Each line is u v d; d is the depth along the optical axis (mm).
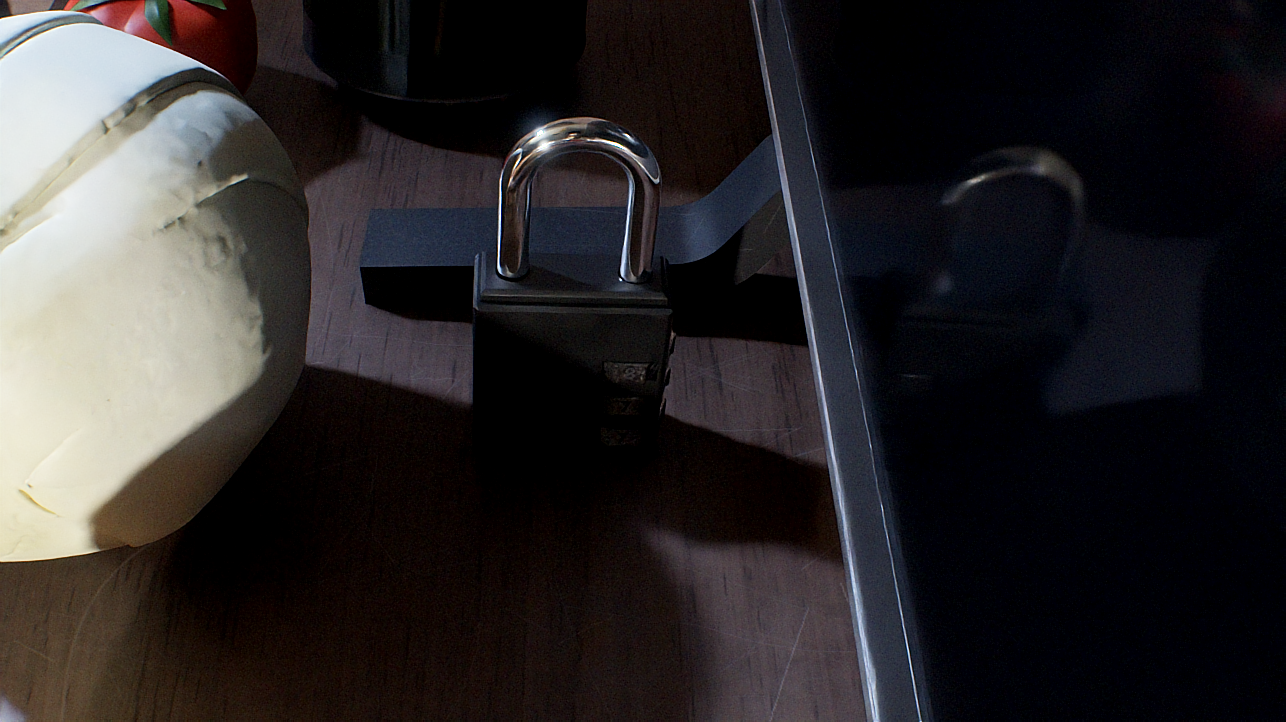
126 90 215
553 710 250
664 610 269
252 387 231
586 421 286
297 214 245
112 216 206
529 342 268
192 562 264
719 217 323
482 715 247
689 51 421
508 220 253
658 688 255
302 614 259
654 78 407
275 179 236
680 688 256
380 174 361
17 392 198
